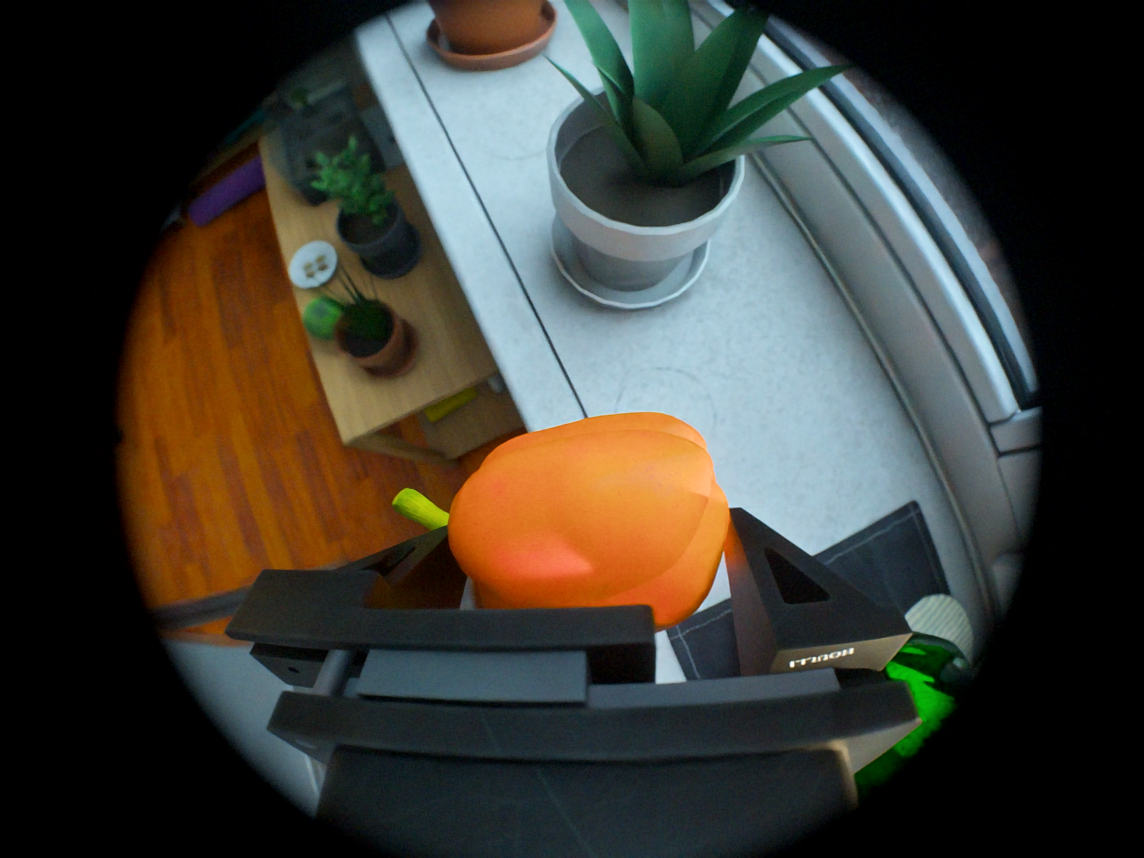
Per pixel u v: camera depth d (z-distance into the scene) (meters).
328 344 0.612
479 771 0.054
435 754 0.054
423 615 0.072
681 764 0.052
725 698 0.062
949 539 0.243
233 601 0.664
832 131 0.217
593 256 0.223
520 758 0.052
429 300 0.622
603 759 0.051
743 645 0.109
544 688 0.062
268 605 0.076
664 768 0.052
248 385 1.170
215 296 1.215
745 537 0.109
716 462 0.251
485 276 0.268
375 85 0.298
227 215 1.263
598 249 0.203
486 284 0.267
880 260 0.230
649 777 0.051
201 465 1.134
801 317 0.264
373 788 0.052
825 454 0.251
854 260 0.249
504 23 0.261
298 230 0.643
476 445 1.013
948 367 0.216
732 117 0.167
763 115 0.170
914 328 0.228
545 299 0.266
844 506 0.246
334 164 0.466
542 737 0.054
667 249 0.194
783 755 0.051
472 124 0.287
